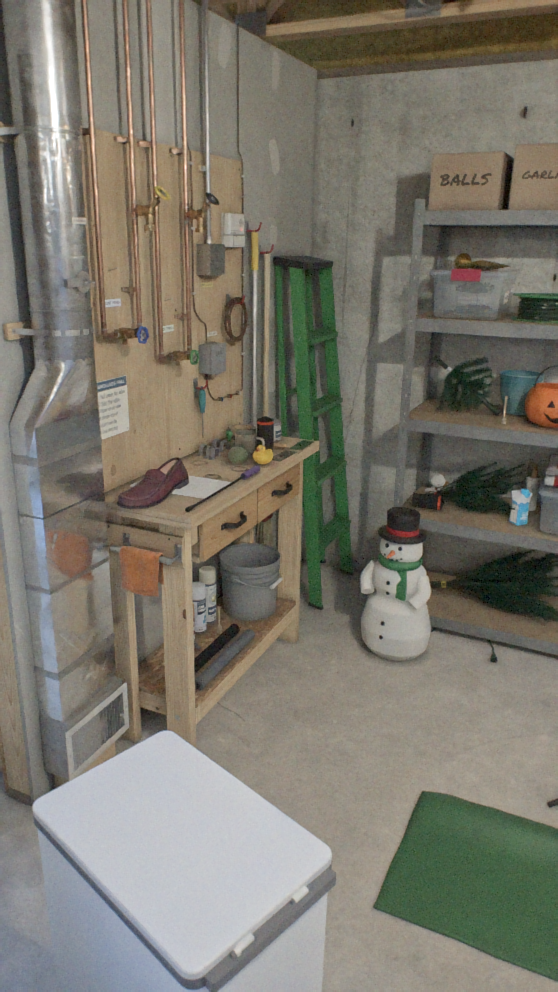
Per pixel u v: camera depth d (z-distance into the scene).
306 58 3.220
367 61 3.126
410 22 2.487
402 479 3.041
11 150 1.731
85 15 1.796
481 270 2.716
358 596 3.530
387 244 3.254
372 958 1.739
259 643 2.755
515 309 3.103
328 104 3.190
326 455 3.684
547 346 3.090
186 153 2.269
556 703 2.724
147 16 2.016
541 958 1.740
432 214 2.692
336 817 2.166
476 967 1.721
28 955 1.734
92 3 1.897
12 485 1.898
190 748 1.283
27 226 1.714
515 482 3.204
